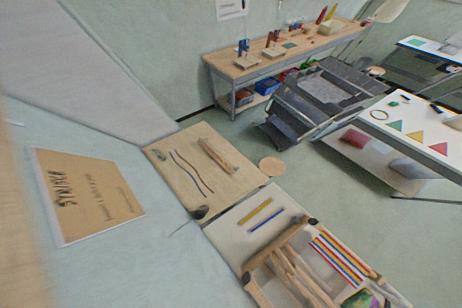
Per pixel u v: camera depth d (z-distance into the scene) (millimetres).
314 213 1407
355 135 1578
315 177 1591
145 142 958
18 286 75
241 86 2029
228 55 1257
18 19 302
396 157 1532
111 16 764
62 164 357
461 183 950
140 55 1001
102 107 576
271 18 1305
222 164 861
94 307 211
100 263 260
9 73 362
